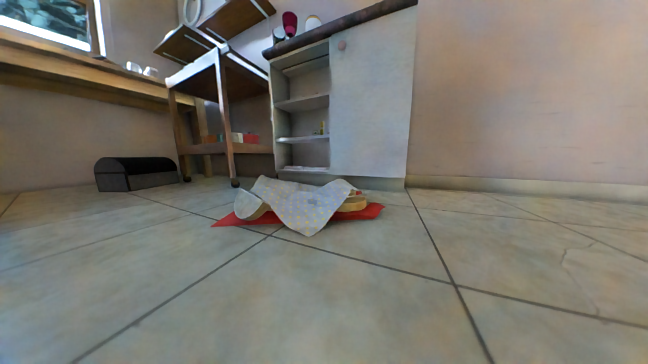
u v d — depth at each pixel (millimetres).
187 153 943
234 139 861
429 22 661
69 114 921
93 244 270
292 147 1076
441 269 212
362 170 699
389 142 630
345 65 646
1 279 173
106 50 1035
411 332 134
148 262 226
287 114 1004
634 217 363
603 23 455
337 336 132
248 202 376
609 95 482
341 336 132
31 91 778
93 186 948
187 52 1287
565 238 279
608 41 458
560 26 501
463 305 158
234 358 116
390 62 575
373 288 183
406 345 124
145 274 201
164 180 954
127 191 762
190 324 140
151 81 951
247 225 362
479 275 198
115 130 1128
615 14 438
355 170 712
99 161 729
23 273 187
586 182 547
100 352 112
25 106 765
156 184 904
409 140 785
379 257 242
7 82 671
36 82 756
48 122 848
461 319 144
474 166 692
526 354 112
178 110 1405
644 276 176
